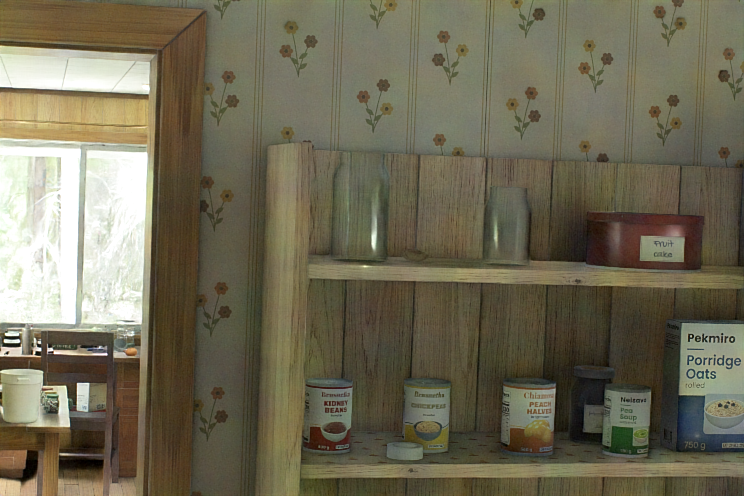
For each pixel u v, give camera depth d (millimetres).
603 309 2633
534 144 2606
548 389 2373
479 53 2577
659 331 2658
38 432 6454
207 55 2478
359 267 2235
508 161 2583
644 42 2640
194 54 2459
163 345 2471
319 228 2518
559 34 2606
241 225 2504
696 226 2405
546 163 2598
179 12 2450
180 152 2462
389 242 2545
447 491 2589
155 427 2475
